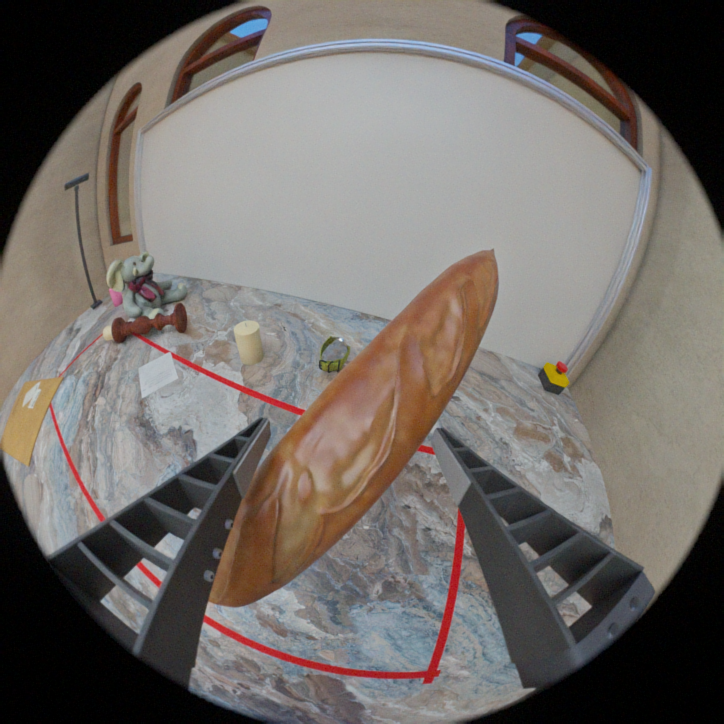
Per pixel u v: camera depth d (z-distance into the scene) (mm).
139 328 358
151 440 231
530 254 407
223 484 50
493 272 141
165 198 485
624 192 176
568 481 278
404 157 357
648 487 180
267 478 76
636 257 323
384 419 89
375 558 194
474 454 78
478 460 76
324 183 430
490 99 200
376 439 86
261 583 55
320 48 145
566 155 215
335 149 370
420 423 92
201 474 56
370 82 235
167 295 511
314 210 478
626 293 416
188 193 473
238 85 221
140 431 232
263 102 279
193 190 466
